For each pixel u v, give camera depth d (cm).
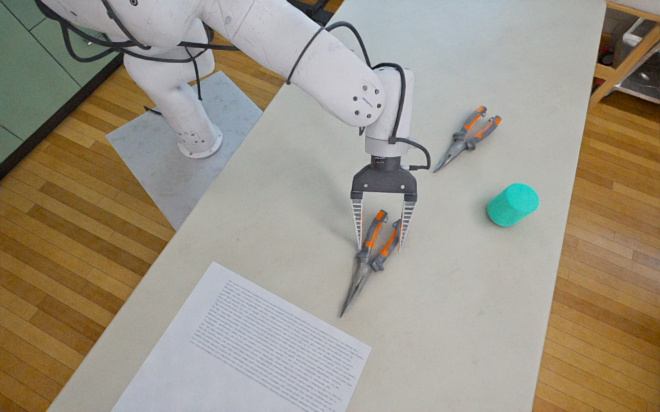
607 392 122.8
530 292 63.6
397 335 59.6
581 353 128.2
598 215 153.4
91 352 56.8
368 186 57.4
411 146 53.8
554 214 70.7
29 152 157.5
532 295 63.3
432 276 64.3
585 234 149.2
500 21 96.3
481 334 60.1
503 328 60.6
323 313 60.7
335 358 57.6
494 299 62.8
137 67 62.4
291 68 39.1
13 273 134.0
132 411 53.4
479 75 87.0
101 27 37.1
